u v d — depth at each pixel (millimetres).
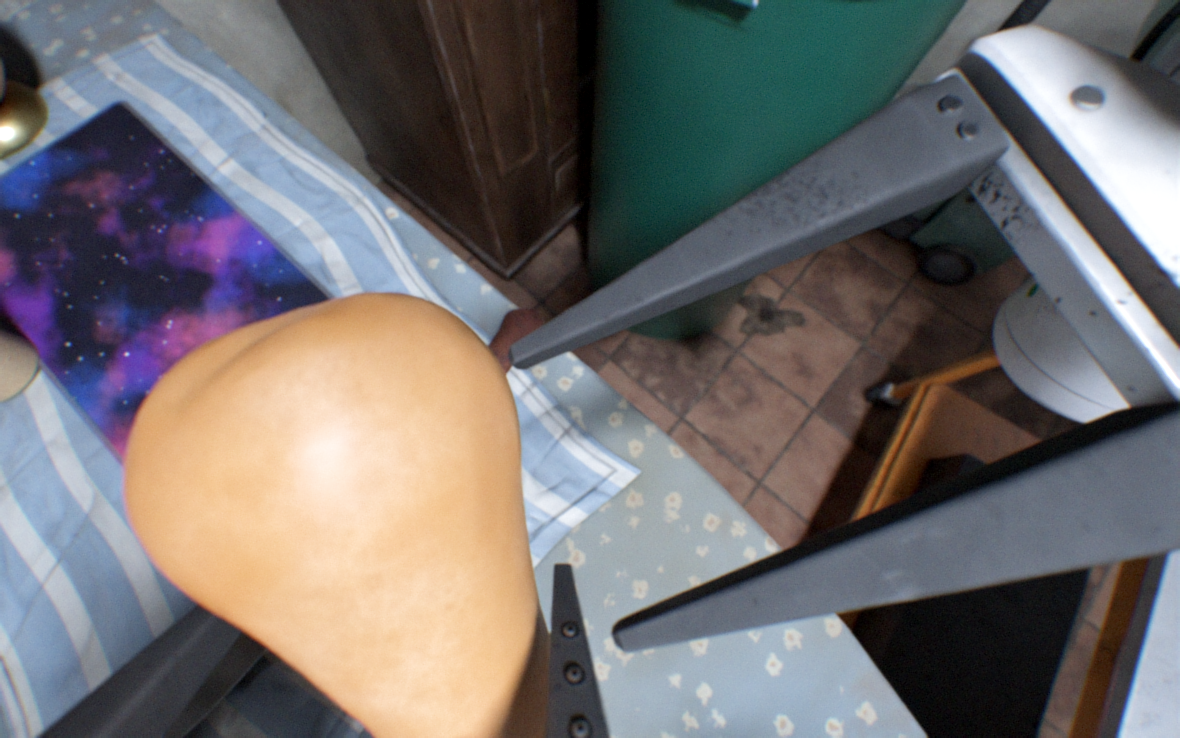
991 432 968
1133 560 450
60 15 402
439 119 776
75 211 339
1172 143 87
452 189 994
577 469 291
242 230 336
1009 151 98
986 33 1100
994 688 740
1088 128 90
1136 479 78
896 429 996
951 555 79
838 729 252
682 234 793
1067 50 94
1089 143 89
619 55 594
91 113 369
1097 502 78
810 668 261
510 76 729
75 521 278
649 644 84
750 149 594
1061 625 769
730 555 278
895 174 95
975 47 99
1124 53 977
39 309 316
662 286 98
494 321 321
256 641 255
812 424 1191
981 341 1271
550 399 304
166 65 385
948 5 456
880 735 252
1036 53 95
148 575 270
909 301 1300
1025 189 95
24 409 298
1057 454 82
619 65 605
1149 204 85
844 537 85
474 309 324
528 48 719
